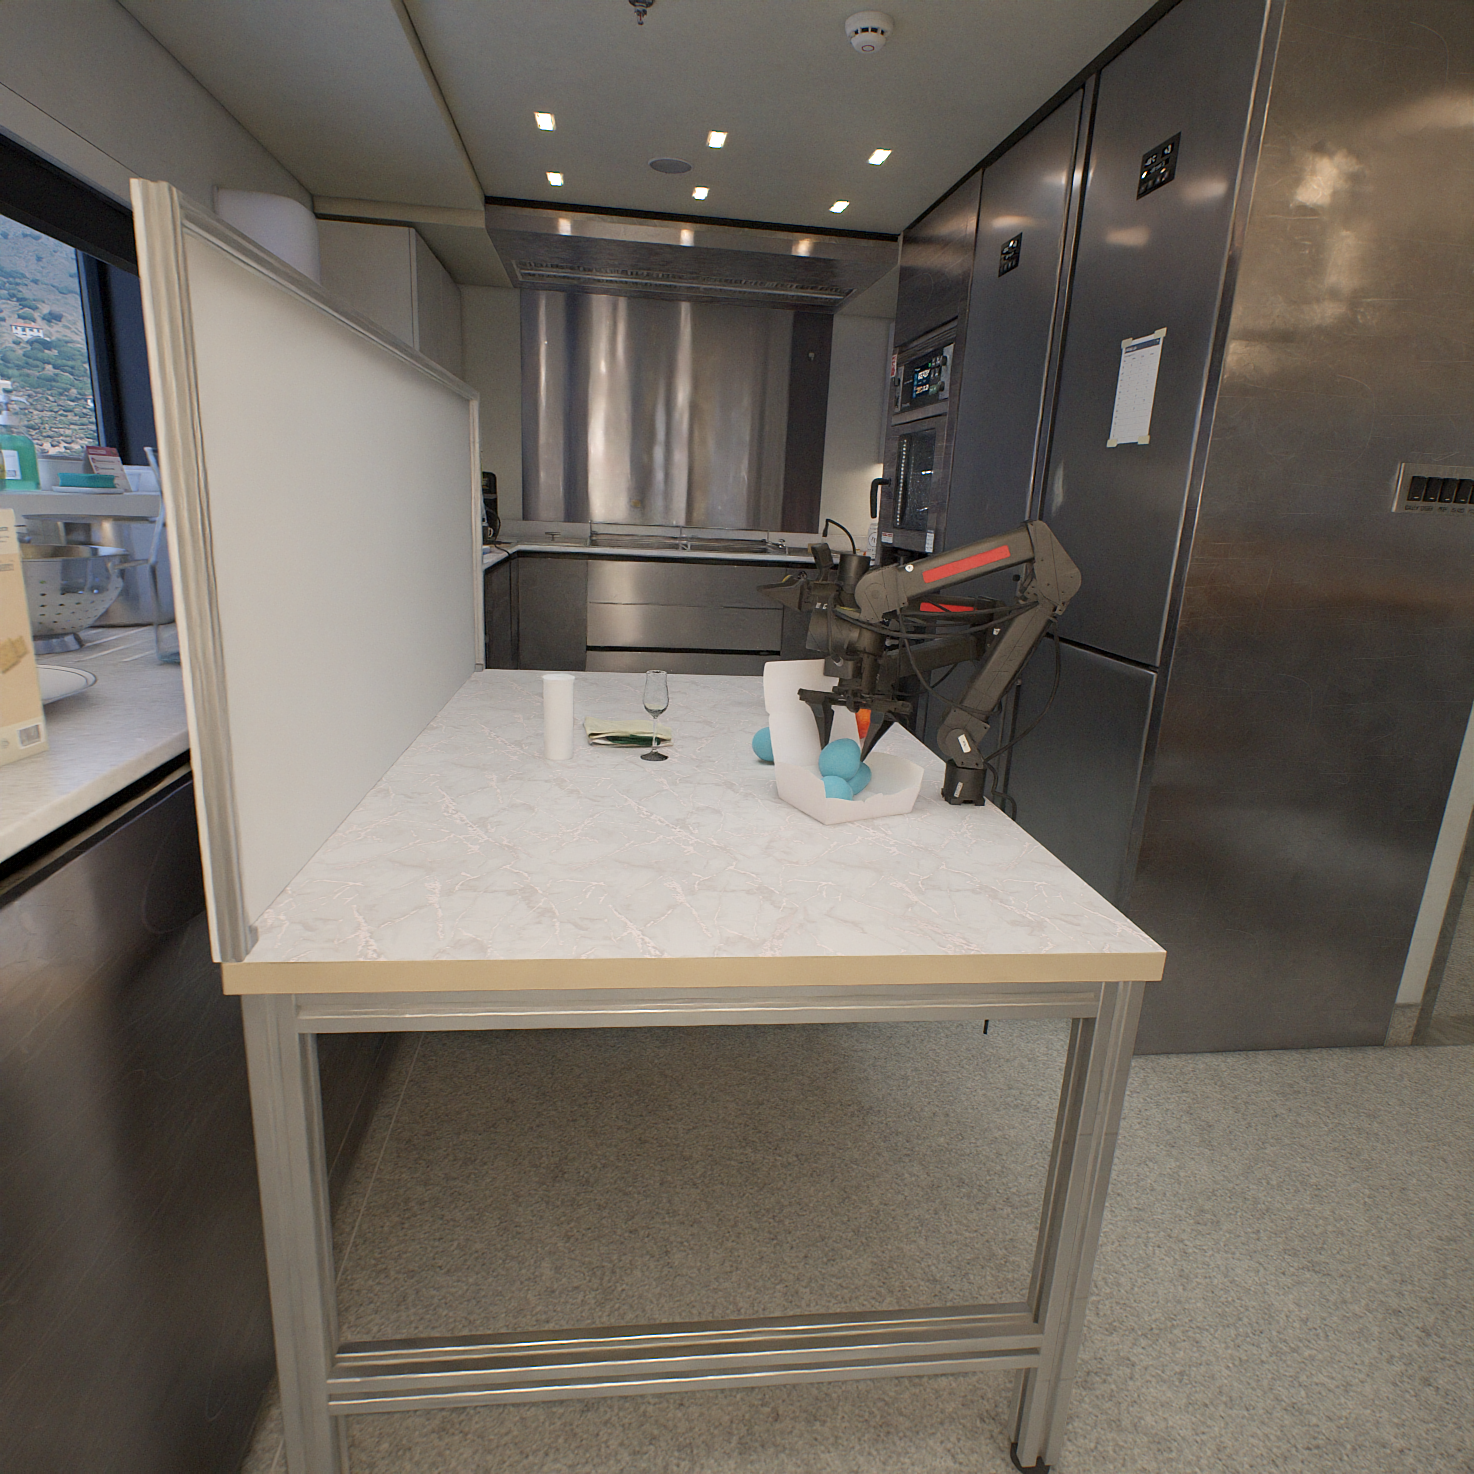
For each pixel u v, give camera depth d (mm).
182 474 720
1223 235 1646
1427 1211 1594
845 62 2162
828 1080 1873
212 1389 948
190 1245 893
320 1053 1359
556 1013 884
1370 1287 1428
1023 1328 1068
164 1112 836
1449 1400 1248
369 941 873
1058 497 2239
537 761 1478
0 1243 610
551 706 1467
